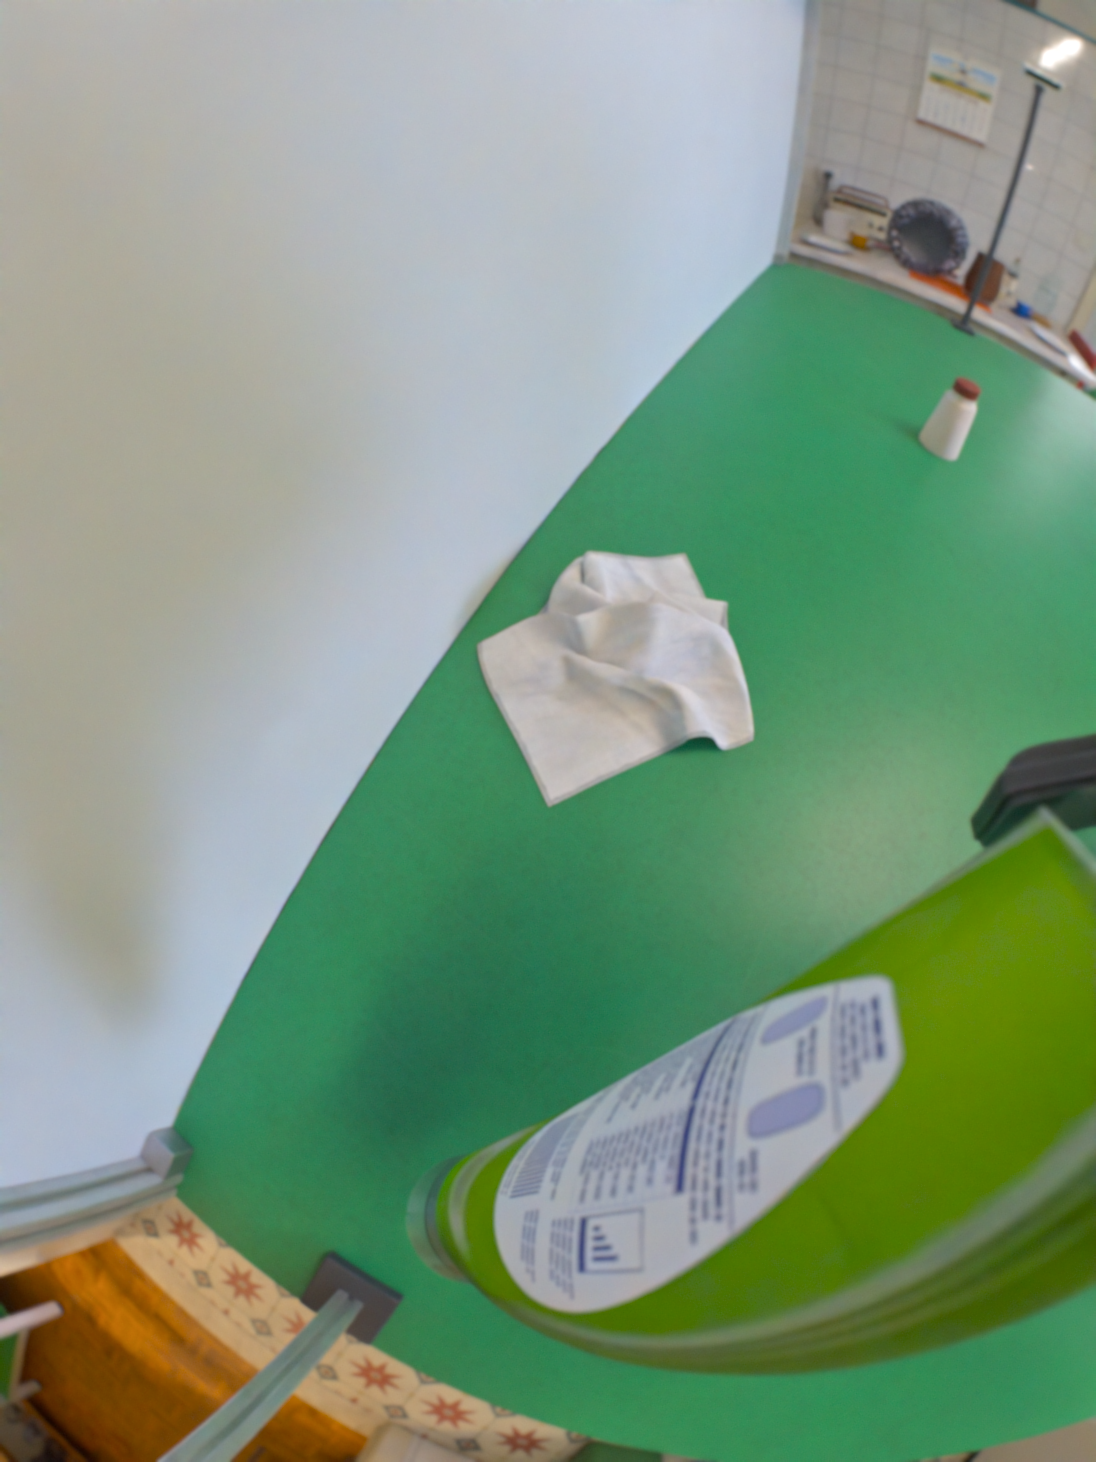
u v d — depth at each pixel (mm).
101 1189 176
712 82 276
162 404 133
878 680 390
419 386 252
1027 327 949
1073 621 411
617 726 382
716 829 348
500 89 146
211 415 155
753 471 505
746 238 641
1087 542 466
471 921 331
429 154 153
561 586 409
